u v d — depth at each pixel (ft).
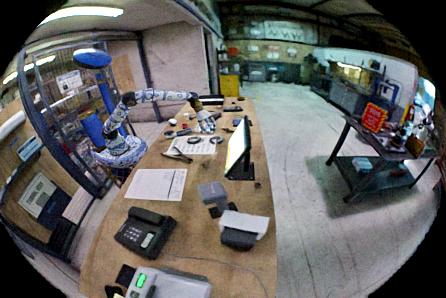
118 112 2.322
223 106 4.947
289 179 5.898
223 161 2.704
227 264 1.267
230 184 2.262
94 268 1.028
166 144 3.268
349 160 5.540
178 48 7.403
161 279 0.852
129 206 1.959
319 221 4.127
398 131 3.753
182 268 1.229
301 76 19.737
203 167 2.607
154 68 8.400
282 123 9.921
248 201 1.983
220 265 1.261
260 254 1.336
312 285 2.248
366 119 3.968
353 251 2.794
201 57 7.785
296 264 3.028
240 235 1.311
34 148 2.360
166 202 2.032
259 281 1.046
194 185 2.285
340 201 4.606
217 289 0.999
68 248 2.877
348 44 13.467
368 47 12.268
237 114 4.337
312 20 13.548
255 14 14.609
